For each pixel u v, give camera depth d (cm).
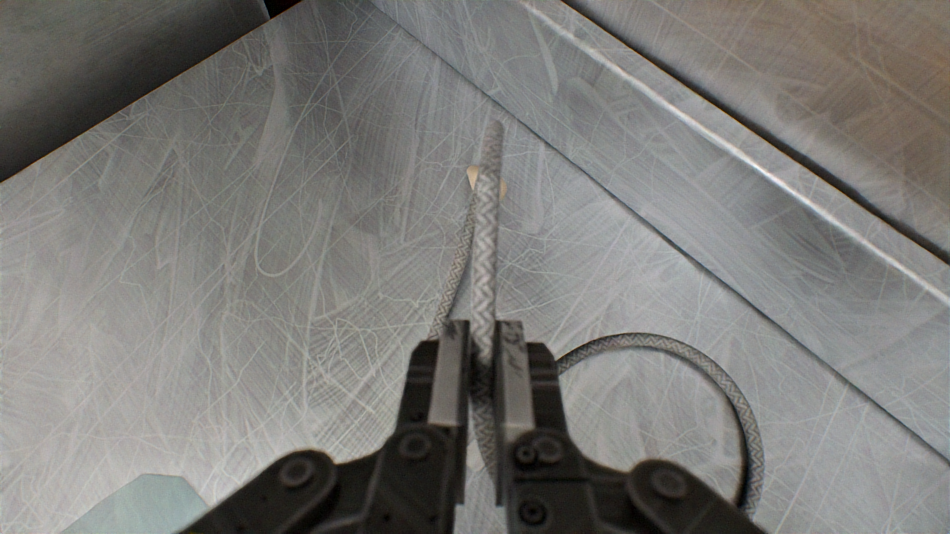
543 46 22.1
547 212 25.3
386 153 26.5
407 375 11.0
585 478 8.0
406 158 26.4
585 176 26.2
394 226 24.8
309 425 20.9
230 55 29.0
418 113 27.6
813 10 15.1
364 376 21.8
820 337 21.5
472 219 21.6
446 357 10.9
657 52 20.0
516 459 8.2
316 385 21.6
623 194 24.9
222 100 27.7
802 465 20.7
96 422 20.8
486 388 12.3
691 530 7.2
